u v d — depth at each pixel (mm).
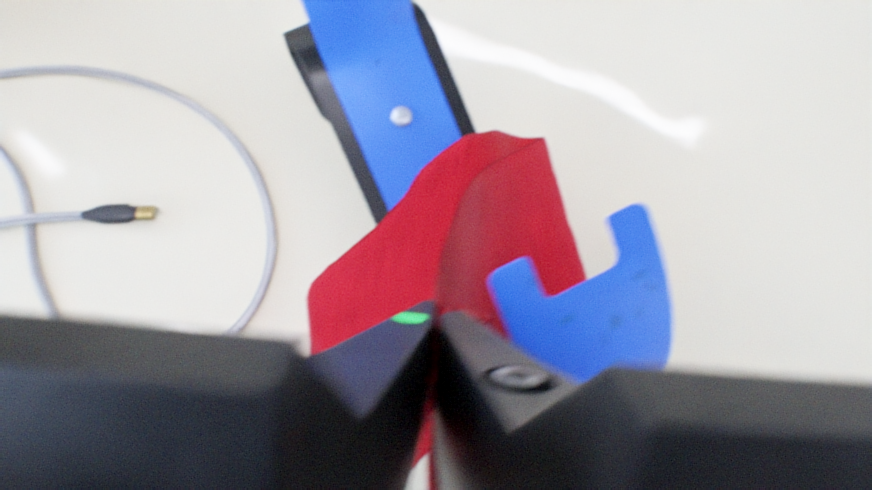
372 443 57
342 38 203
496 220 199
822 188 254
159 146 245
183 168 243
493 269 199
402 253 216
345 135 211
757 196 252
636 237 116
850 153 259
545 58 262
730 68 266
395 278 217
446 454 84
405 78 212
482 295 193
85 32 255
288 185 243
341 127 211
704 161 254
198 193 241
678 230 247
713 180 253
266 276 231
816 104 264
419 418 90
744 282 243
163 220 238
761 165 255
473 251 183
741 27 271
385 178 214
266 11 262
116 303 229
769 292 242
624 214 115
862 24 275
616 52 265
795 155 257
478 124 254
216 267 234
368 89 210
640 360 130
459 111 219
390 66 210
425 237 216
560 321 116
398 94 212
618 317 120
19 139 243
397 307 216
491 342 81
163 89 247
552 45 264
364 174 214
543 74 261
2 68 250
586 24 267
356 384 61
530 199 213
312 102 252
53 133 244
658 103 260
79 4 258
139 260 234
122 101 249
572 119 256
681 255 244
